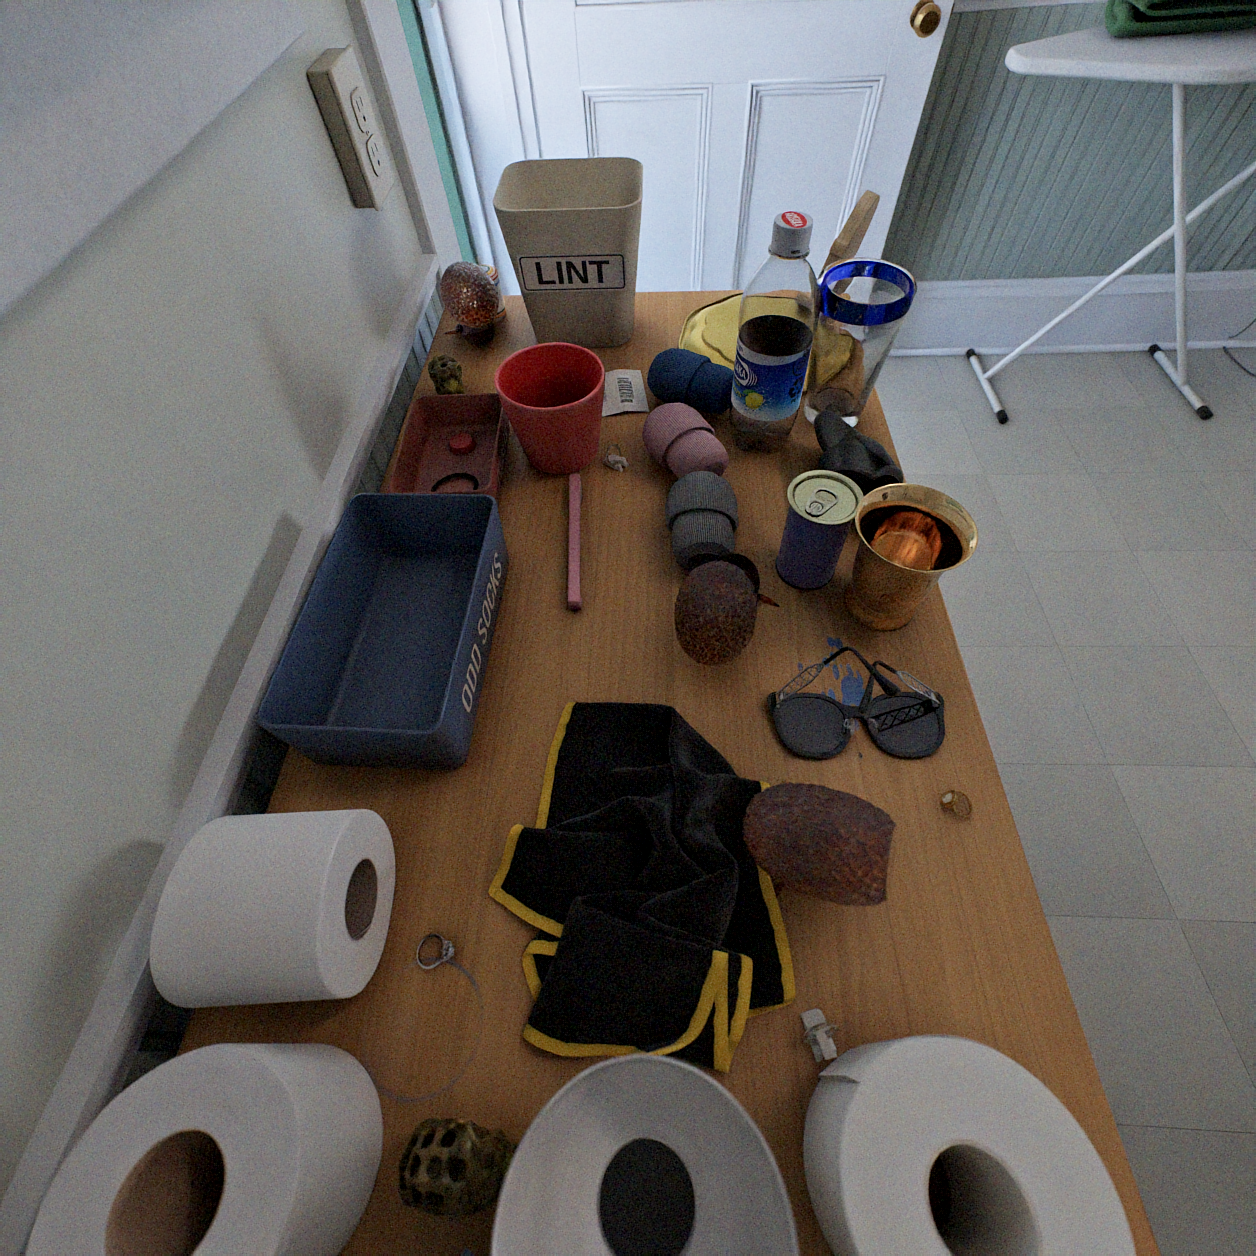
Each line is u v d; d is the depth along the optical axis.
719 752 0.482
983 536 1.756
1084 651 1.536
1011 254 1.982
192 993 0.337
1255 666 1.497
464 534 0.576
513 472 0.667
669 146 1.663
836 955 0.401
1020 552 1.719
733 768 0.474
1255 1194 0.987
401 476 0.624
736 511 0.571
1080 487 1.850
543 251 0.681
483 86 1.598
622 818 0.425
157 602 0.407
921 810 0.451
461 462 0.675
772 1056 0.372
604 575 0.584
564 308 0.742
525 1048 0.379
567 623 0.555
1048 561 1.698
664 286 1.972
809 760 0.475
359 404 0.675
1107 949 1.175
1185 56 1.347
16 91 0.308
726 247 1.859
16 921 0.321
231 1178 0.275
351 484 0.621
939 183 1.825
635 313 0.835
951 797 0.442
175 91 0.405
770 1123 0.355
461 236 1.849
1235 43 1.374
